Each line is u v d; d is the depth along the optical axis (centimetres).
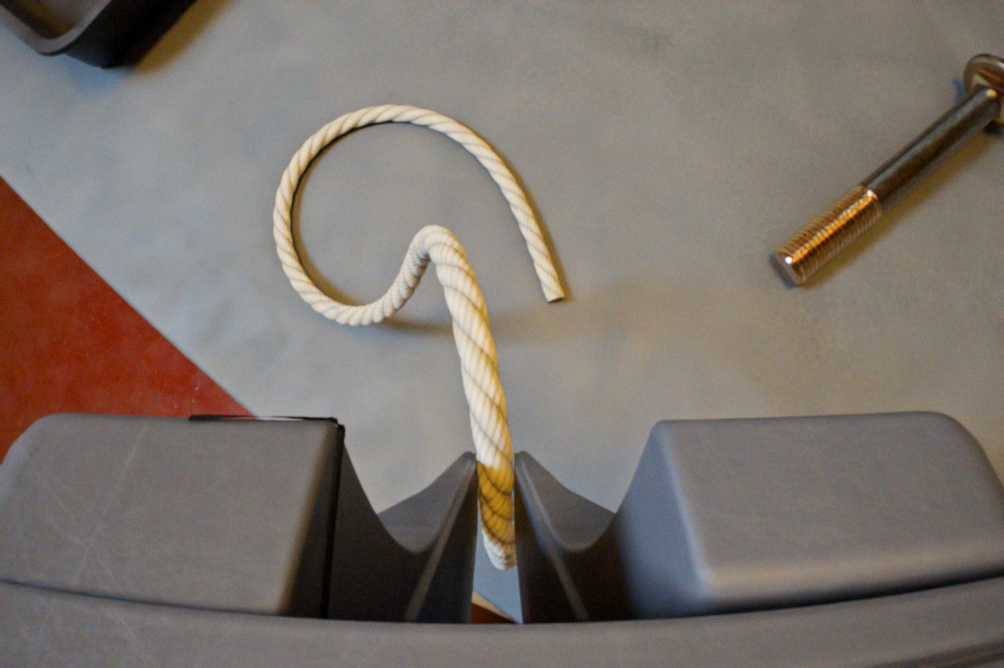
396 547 5.3
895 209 28.8
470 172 30.0
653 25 31.1
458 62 31.2
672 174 29.6
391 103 30.9
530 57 31.0
